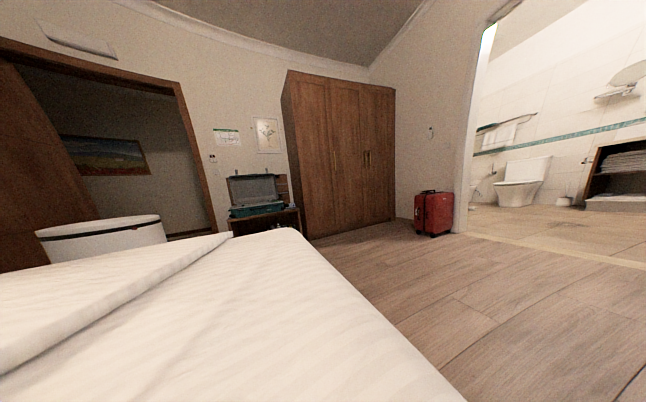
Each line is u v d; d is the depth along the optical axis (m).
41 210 1.469
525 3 2.271
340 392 0.143
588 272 1.158
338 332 0.191
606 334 0.788
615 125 2.403
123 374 0.193
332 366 0.160
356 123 2.154
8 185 1.372
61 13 1.600
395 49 2.303
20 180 1.419
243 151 2.174
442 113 1.874
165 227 3.208
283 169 2.415
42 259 1.434
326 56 2.373
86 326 0.277
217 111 2.015
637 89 2.318
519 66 2.914
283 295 0.271
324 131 1.986
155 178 3.068
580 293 0.990
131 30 1.722
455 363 0.658
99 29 1.662
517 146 2.972
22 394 0.203
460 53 1.705
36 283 0.388
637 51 2.320
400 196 2.544
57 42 1.588
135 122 2.906
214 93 1.986
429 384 0.148
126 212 2.990
